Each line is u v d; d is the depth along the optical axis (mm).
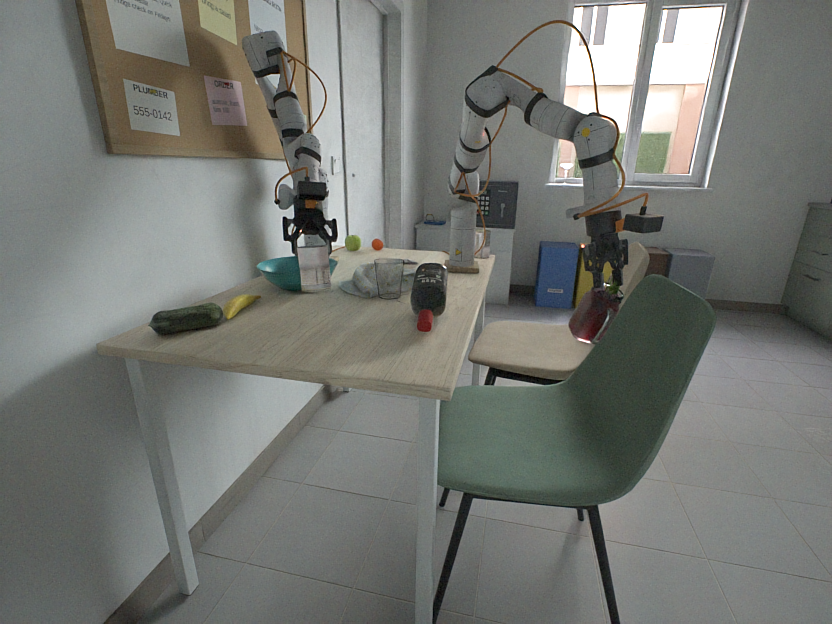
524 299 3724
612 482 854
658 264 3236
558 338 1670
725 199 3305
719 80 3153
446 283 1066
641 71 3258
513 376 1500
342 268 1542
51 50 769
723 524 1392
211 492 1310
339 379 767
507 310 3429
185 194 1105
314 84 1711
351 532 1334
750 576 1215
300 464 1630
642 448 832
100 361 915
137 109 932
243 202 1339
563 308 3500
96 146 865
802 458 1722
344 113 1984
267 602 1117
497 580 1189
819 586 1190
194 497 1238
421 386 735
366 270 1369
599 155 878
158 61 976
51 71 772
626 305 1118
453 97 3503
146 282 1011
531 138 3470
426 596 933
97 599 958
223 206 1250
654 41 3164
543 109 951
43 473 820
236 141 1262
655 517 1415
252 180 1373
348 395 2123
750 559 1268
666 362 898
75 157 827
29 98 742
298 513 1402
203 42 1103
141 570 1072
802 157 3115
